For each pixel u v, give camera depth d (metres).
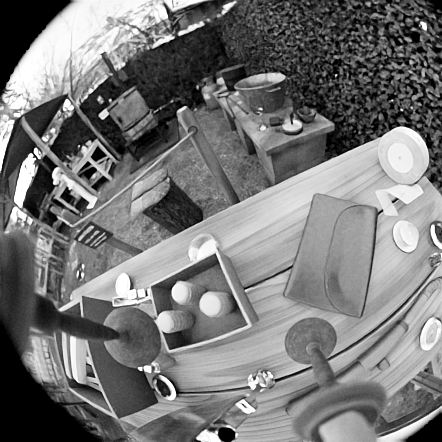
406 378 0.058
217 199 1.416
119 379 0.084
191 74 2.242
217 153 1.762
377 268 0.151
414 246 0.142
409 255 0.143
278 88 0.843
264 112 1.043
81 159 1.708
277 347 0.137
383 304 0.128
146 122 1.855
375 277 0.147
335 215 0.191
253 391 0.087
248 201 0.243
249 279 0.186
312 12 0.491
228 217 0.237
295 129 0.819
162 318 0.129
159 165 1.997
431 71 0.191
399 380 0.062
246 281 0.185
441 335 0.065
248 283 0.183
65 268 1.611
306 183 0.235
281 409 0.089
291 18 0.653
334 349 0.120
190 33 1.552
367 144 0.247
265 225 0.217
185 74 2.174
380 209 0.185
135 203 0.924
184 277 0.188
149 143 2.440
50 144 1.421
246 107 1.082
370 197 0.197
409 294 0.120
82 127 1.788
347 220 0.182
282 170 1.048
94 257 1.491
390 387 0.062
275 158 0.937
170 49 1.658
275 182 1.122
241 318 0.160
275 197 0.235
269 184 1.343
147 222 1.505
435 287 0.097
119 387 0.073
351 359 0.107
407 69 0.297
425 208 0.160
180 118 0.505
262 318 0.159
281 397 0.100
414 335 0.089
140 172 2.080
